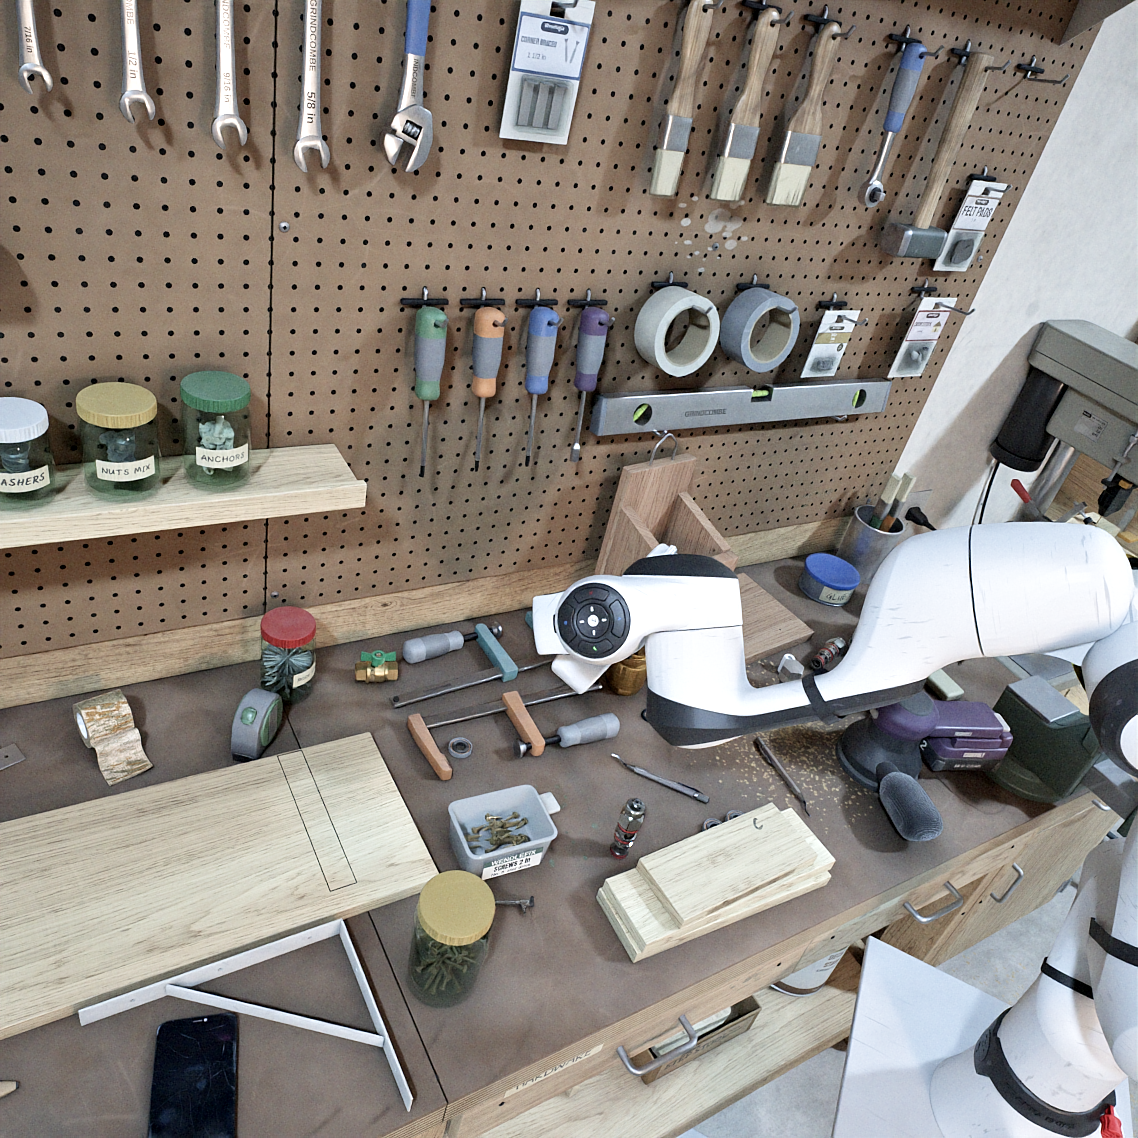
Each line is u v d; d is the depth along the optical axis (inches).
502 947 39.88
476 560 54.17
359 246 39.48
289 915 38.18
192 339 38.25
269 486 40.43
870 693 30.85
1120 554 27.65
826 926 45.52
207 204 35.49
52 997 33.67
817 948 50.70
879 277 57.21
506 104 38.32
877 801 51.94
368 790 44.14
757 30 41.76
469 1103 35.52
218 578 45.86
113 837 39.33
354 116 36.28
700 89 43.23
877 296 58.17
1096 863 36.93
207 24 32.08
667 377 53.17
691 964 41.16
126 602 44.05
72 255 34.21
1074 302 72.11
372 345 42.55
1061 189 63.03
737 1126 71.06
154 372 38.27
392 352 43.28
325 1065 34.49
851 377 61.68
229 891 38.47
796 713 32.11
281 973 36.92
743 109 43.44
